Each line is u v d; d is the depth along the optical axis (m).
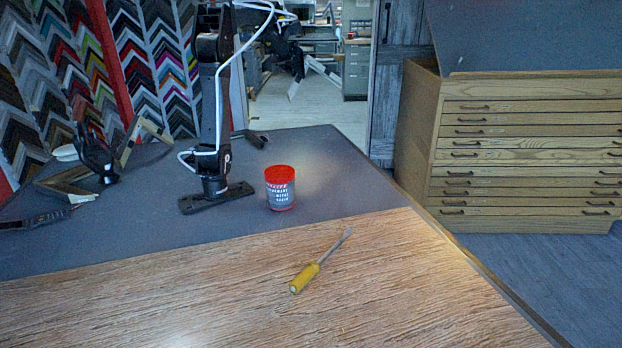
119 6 2.372
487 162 1.826
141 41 2.466
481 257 1.884
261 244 0.688
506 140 1.766
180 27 2.421
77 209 0.826
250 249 0.675
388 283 0.587
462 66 1.648
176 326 0.514
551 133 1.742
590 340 1.422
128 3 2.357
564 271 1.783
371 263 0.634
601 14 1.806
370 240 0.696
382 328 0.506
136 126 1.027
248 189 0.887
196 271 0.620
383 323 0.514
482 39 1.738
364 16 5.120
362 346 0.480
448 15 1.838
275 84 6.268
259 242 0.694
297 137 1.268
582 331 1.460
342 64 5.350
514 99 1.664
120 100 2.698
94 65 2.352
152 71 2.590
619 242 1.997
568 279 1.732
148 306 0.549
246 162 1.066
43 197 0.881
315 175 0.977
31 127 1.854
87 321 0.526
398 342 0.485
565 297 1.627
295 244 0.687
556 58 1.658
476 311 0.533
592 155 1.796
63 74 2.068
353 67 4.777
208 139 0.795
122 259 0.654
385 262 0.636
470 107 1.652
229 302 0.554
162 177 0.977
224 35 0.742
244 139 1.255
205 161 0.803
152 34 2.456
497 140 1.767
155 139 2.840
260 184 0.931
